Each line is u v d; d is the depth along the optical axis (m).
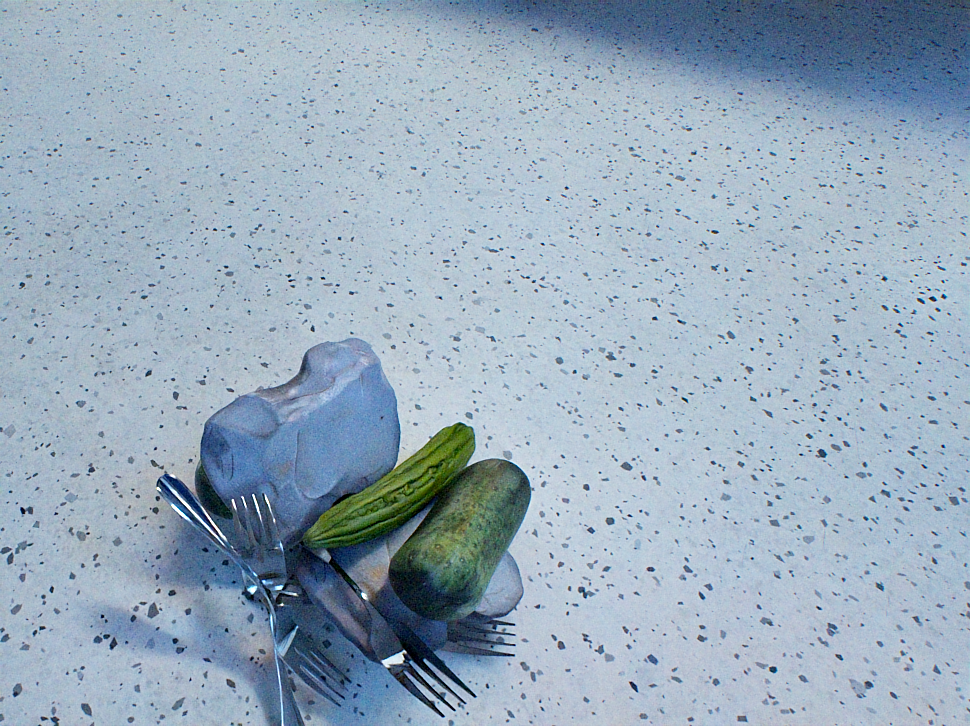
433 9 0.800
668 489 0.445
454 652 0.381
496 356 0.506
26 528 0.422
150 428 0.465
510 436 0.466
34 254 0.558
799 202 0.612
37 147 0.639
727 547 0.423
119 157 0.632
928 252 0.578
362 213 0.594
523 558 0.417
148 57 0.731
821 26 0.793
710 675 0.379
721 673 0.380
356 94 0.698
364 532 0.360
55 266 0.551
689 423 0.475
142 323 0.518
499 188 0.616
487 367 0.500
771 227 0.593
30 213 0.586
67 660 0.378
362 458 0.394
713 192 0.618
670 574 0.412
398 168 0.630
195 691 0.370
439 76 0.719
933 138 0.671
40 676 0.373
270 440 0.359
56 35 0.753
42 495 0.435
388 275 0.552
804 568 0.416
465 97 0.698
